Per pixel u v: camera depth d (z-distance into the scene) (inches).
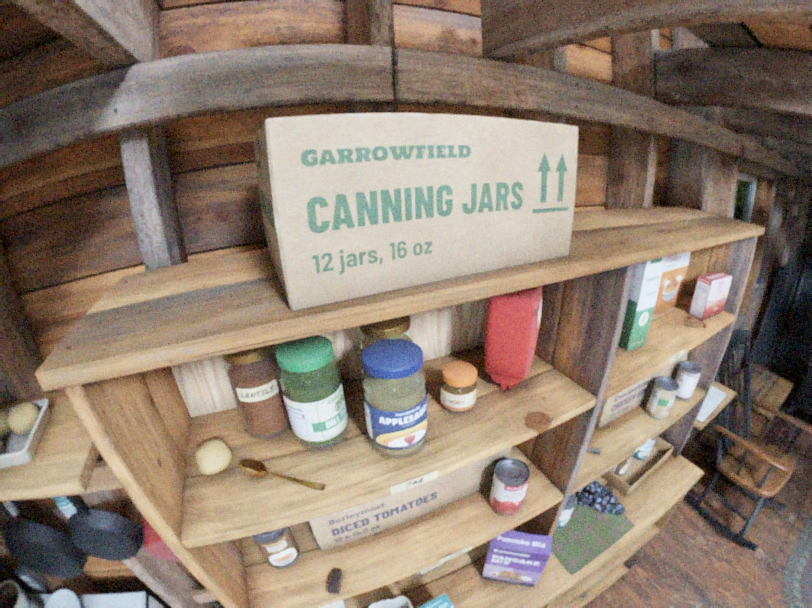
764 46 17.71
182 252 23.57
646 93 31.44
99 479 21.15
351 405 25.10
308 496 17.75
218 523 15.65
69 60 15.62
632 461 45.52
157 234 18.87
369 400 19.28
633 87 32.64
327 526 24.08
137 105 14.44
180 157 22.36
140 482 12.65
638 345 29.92
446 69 20.47
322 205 11.72
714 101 24.87
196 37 19.39
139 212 17.94
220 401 24.06
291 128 10.38
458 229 14.42
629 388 35.98
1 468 11.13
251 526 15.74
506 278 15.31
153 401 17.12
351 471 19.48
